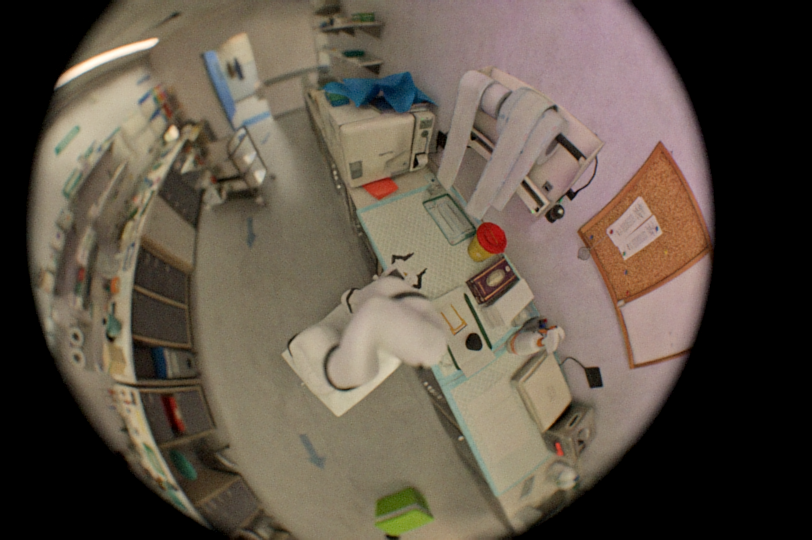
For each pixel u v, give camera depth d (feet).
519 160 1.234
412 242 2.864
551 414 0.919
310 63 9.163
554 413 0.908
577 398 0.900
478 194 1.819
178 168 5.658
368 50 3.768
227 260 5.879
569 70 0.680
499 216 2.421
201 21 3.443
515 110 1.031
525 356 1.784
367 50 3.811
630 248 0.608
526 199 1.562
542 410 1.015
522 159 1.199
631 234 0.593
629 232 0.613
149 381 1.487
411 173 3.659
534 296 2.025
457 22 1.399
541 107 0.864
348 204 4.560
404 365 4.198
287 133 10.121
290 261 5.878
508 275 2.263
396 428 3.177
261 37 6.386
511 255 2.373
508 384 1.608
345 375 0.812
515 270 2.306
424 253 2.762
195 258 5.892
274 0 4.674
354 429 3.187
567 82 0.774
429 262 2.685
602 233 0.928
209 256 5.954
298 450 2.637
